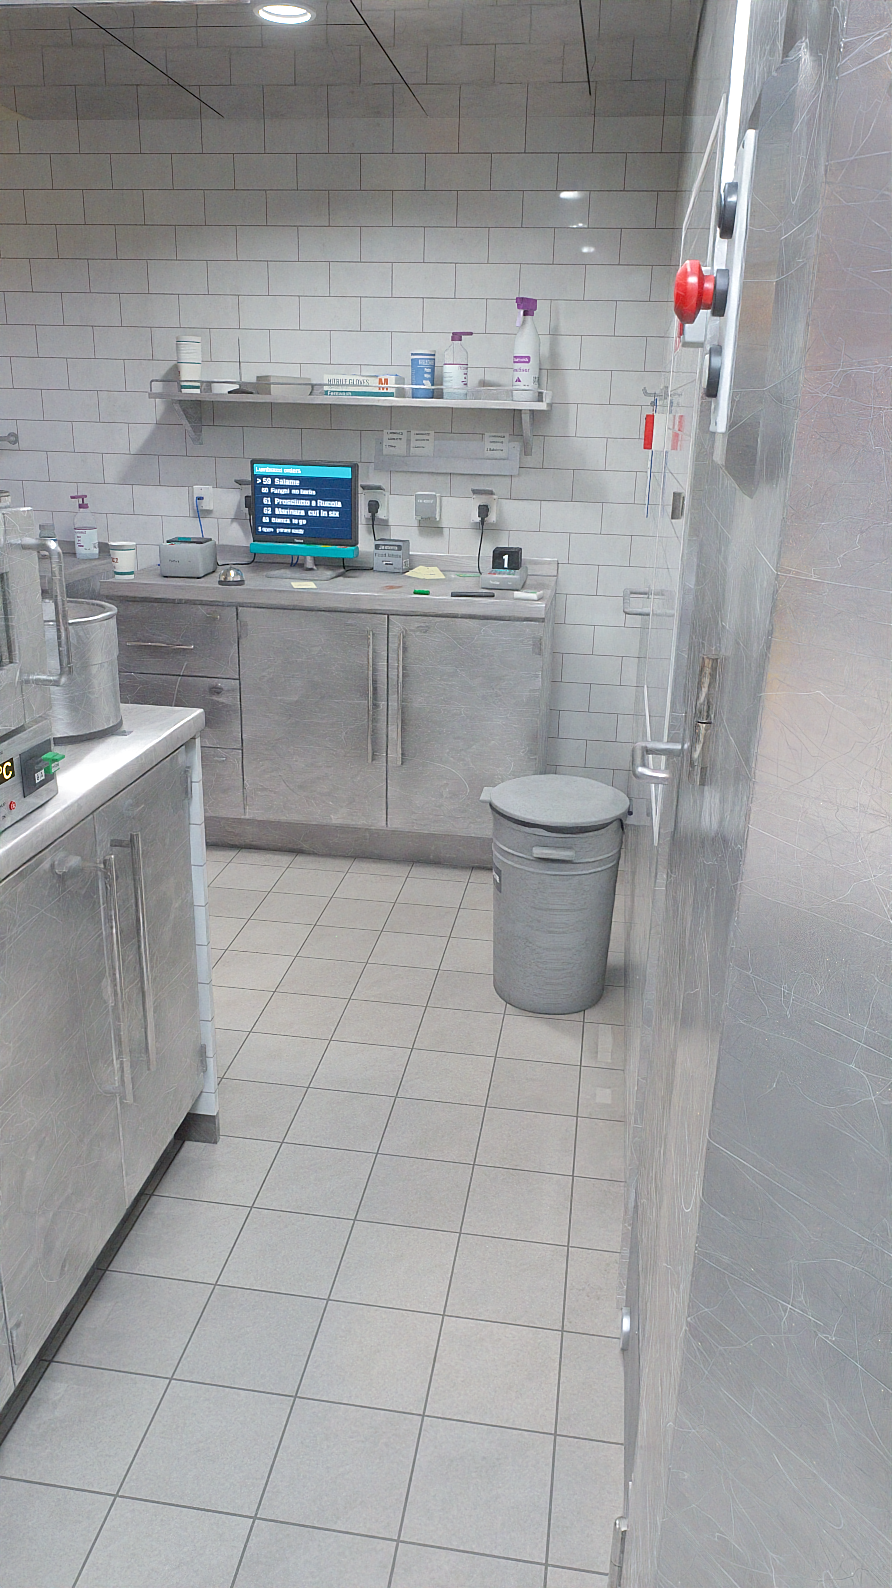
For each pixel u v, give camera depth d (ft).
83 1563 4.782
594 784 9.261
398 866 12.113
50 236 12.321
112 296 12.431
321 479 11.815
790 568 1.924
